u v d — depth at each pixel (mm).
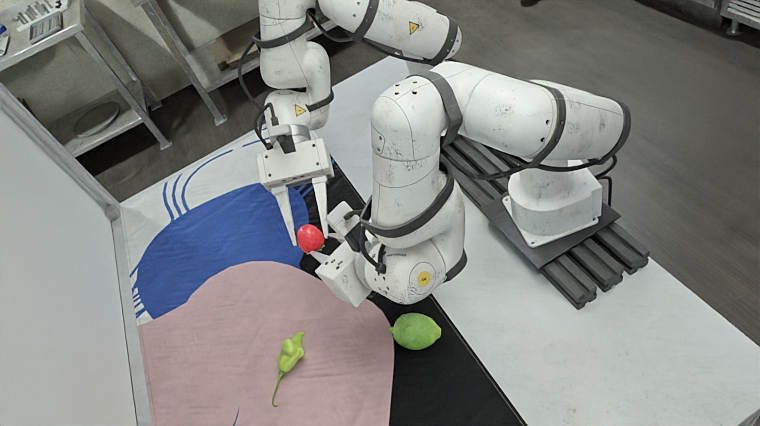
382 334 924
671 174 2064
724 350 751
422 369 860
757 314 1624
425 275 668
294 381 910
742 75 2309
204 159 1441
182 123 3382
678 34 2612
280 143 934
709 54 2455
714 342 762
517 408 778
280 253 1123
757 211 1856
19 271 861
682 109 2274
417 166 571
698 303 806
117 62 3413
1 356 711
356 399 857
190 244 1223
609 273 837
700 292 1721
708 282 1736
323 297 1013
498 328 871
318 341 950
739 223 1845
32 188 1063
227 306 1065
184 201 1339
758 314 1624
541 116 533
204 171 1402
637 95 2407
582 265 887
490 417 779
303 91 1039
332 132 1360
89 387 866
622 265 871
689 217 1916
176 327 1066
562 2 3092
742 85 2270
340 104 1435
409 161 566
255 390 919
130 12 3272
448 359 859
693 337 775
